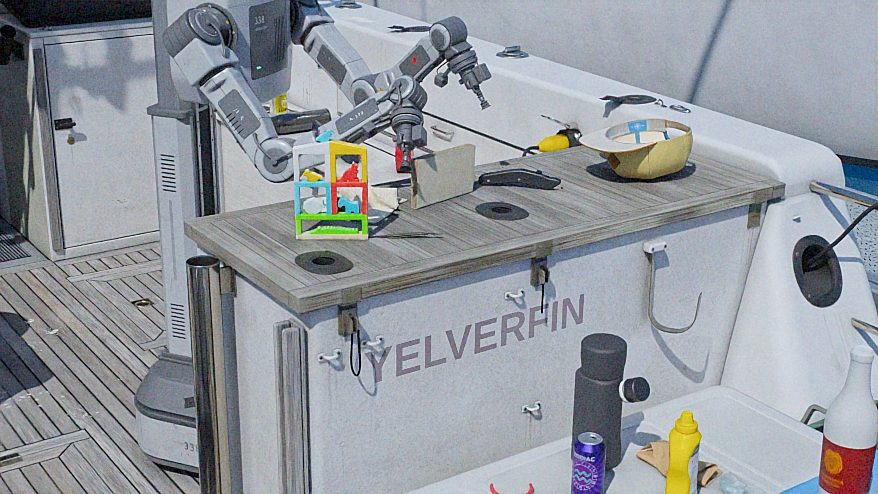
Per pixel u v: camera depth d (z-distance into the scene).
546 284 2.507
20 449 3.278
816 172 2.921
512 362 2.516
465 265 2.349
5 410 3.480
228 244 2.398
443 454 2.480
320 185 2.394
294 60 4.809
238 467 2.586
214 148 3.084
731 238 2.798
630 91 3.486
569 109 3.504
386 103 2.590
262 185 4.563
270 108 4.645
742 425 2.581
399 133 2.536
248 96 2.659
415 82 2.579
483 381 2.485
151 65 4.557
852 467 1.911
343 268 2.278
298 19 3.004
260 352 2.381
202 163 3.045
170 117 2.956
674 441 2.216
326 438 2.297
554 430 2.647
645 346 2.737
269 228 2.488
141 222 4.717
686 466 2.205
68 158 4.479
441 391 2.428
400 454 2.414
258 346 2.384
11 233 4.839
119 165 4.599
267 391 2.389
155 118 2.975
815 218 2.897
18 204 4.799
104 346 3.883
